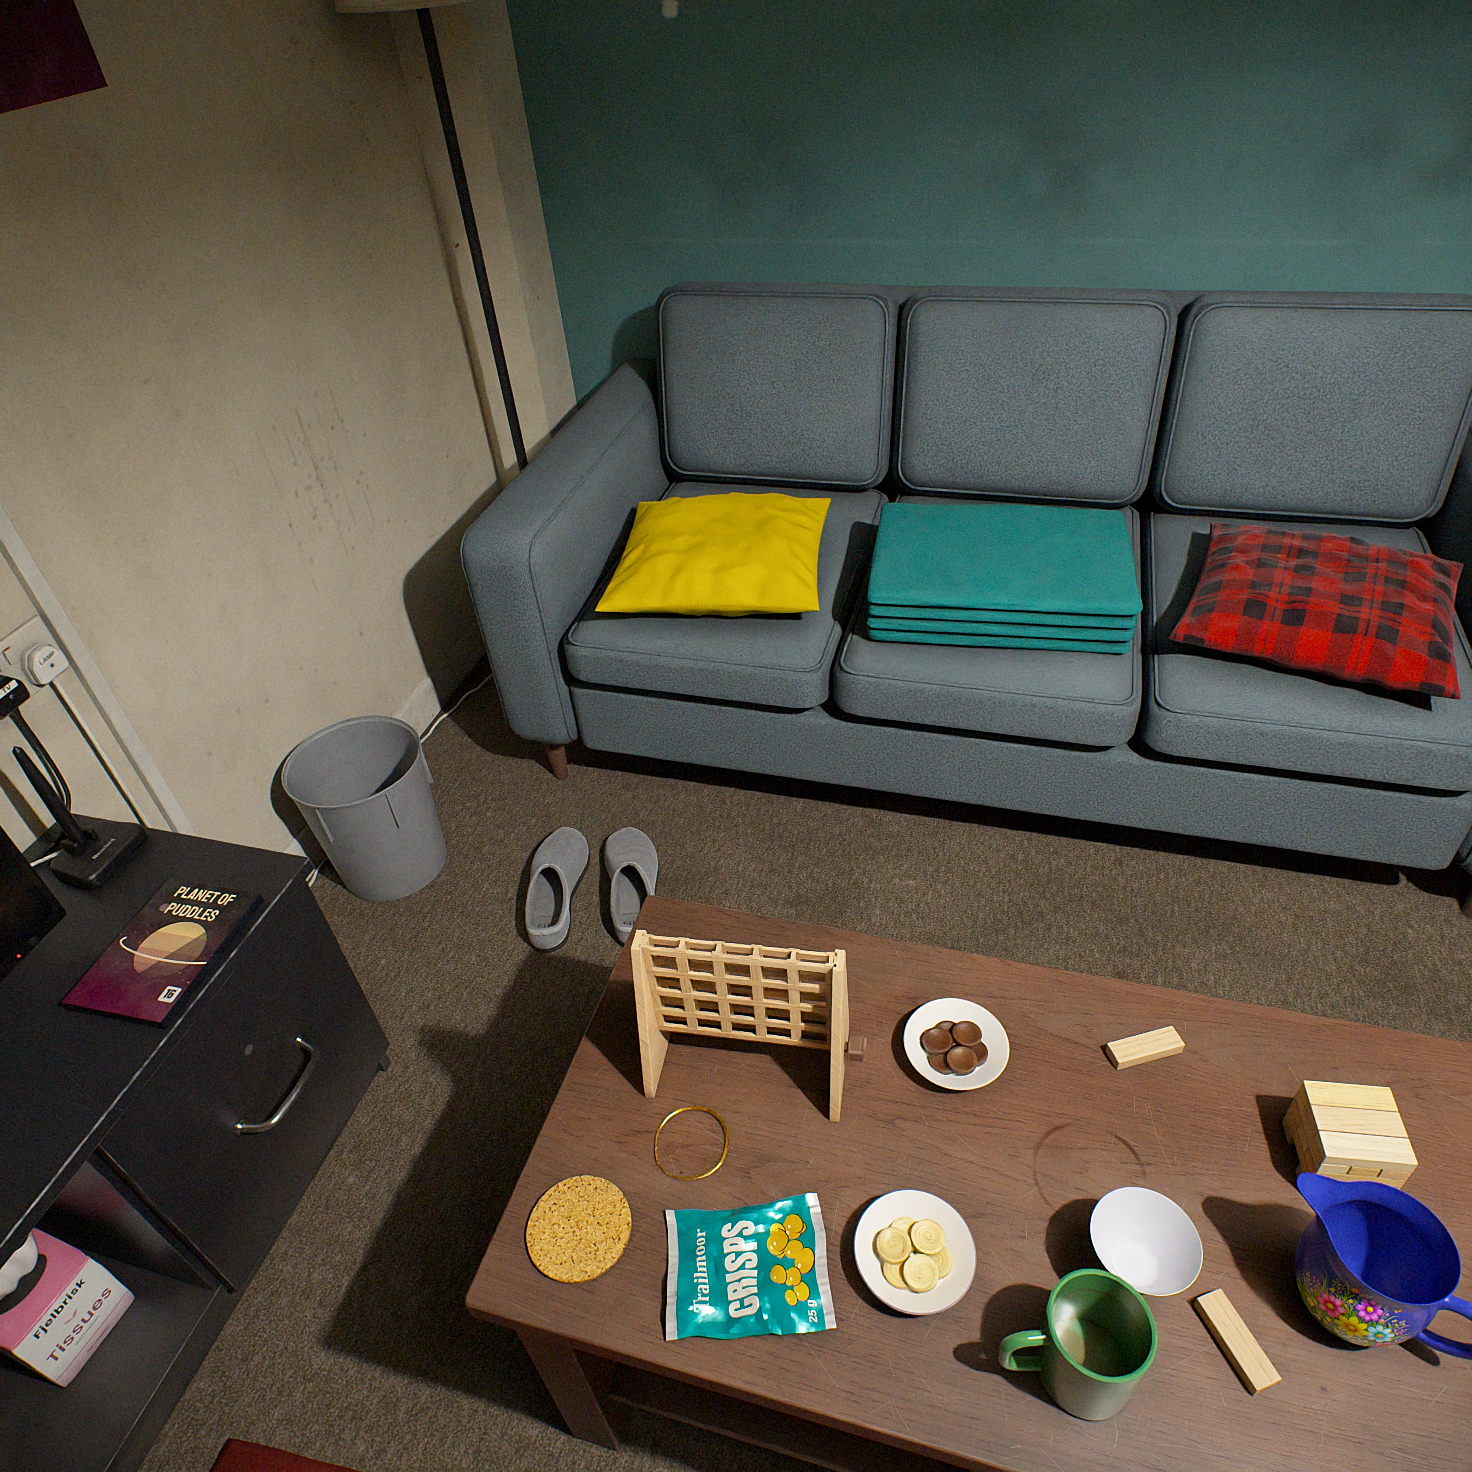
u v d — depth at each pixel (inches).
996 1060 41.74
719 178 80.74
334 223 71.33
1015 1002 44.55
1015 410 73.62
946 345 72.85
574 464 74.01
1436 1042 41.72
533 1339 39.77
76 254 53.16
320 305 71.05
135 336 57.18
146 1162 44.86
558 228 86.87
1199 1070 41.52
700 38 74.93
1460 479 68.53
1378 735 57.28
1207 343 68.45
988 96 72.28
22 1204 39.06
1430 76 65.02
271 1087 52.33
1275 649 58.57
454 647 93.06
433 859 75.36
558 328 91.69
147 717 61.39
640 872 71.47
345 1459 48.27
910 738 67.97
